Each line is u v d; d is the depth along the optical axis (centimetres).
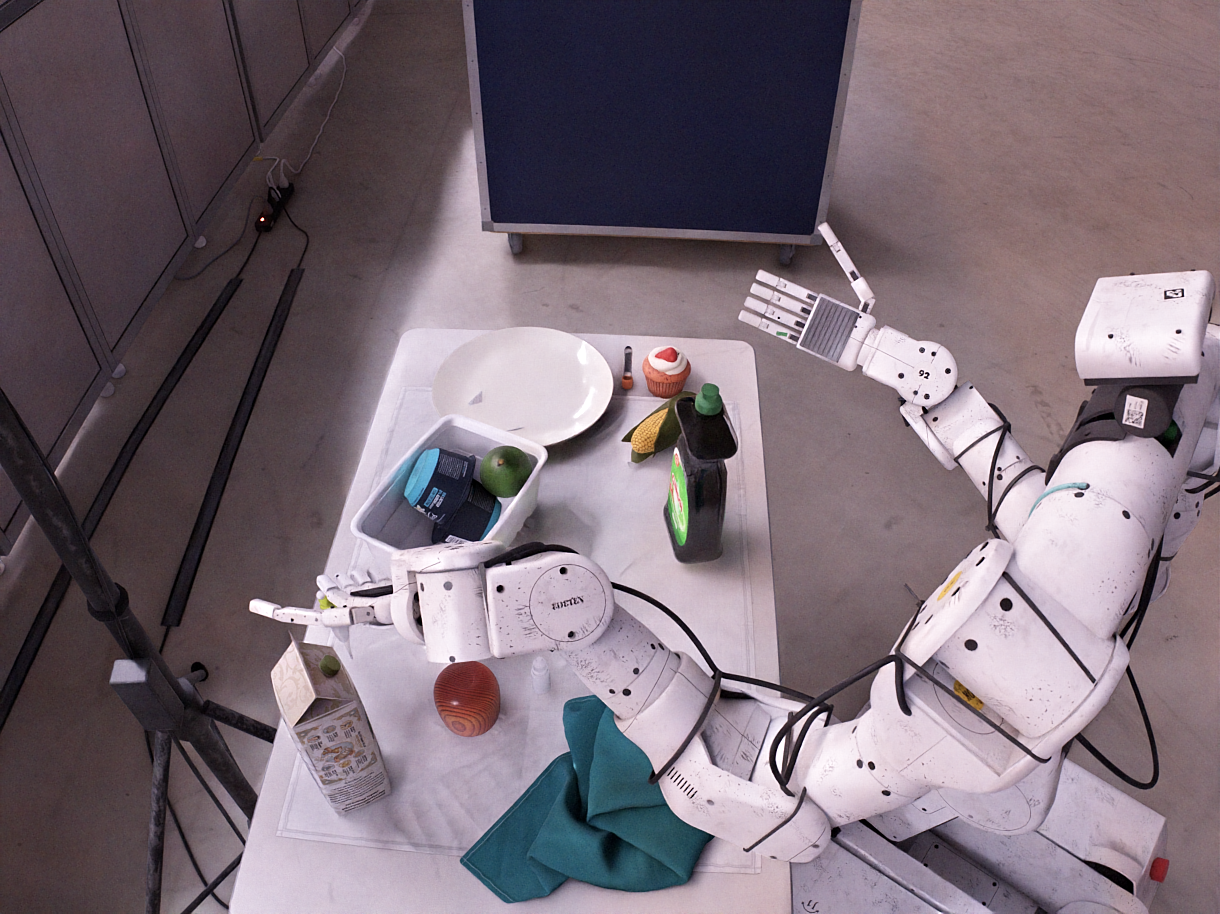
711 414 106.8
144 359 266.6
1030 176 343.6
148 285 274.7
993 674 63.6
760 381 258.0
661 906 91.5
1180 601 203.7
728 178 266.6
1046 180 342.0
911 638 67.1
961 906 122.4
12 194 203.2
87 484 231.4
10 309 207.0
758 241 282.8
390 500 120.2
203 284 292.7
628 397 144.9
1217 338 83.6
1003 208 325.6
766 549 124.2
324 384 257.8
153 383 259.0
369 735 90.1
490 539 112.4
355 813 98.3
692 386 146.8
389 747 104.1
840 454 238.3
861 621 202.6
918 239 309.3
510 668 111.6
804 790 76.9
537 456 123.2
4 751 177.4
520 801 99.5
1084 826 130.3
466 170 340.8
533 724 106.3
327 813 98.2
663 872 93.2
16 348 210.6
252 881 92.5
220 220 320.2
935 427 115.8
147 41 257.7
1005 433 111.1
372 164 345.5
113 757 178.2
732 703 84.6
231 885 160.8
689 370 142.4
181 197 290.0
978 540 218.1
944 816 116.5
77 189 231.2
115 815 169.3
